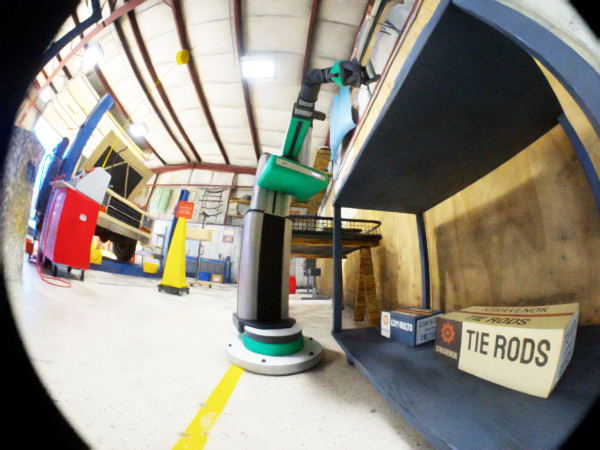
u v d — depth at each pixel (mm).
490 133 346
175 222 3577
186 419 169
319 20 2179
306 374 547
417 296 1021
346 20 2123
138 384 187
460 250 736
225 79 3416
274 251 979
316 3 1742
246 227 953
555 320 102
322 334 1100
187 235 3230
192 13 1452
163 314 887
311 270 3092
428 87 276
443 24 140
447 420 118
